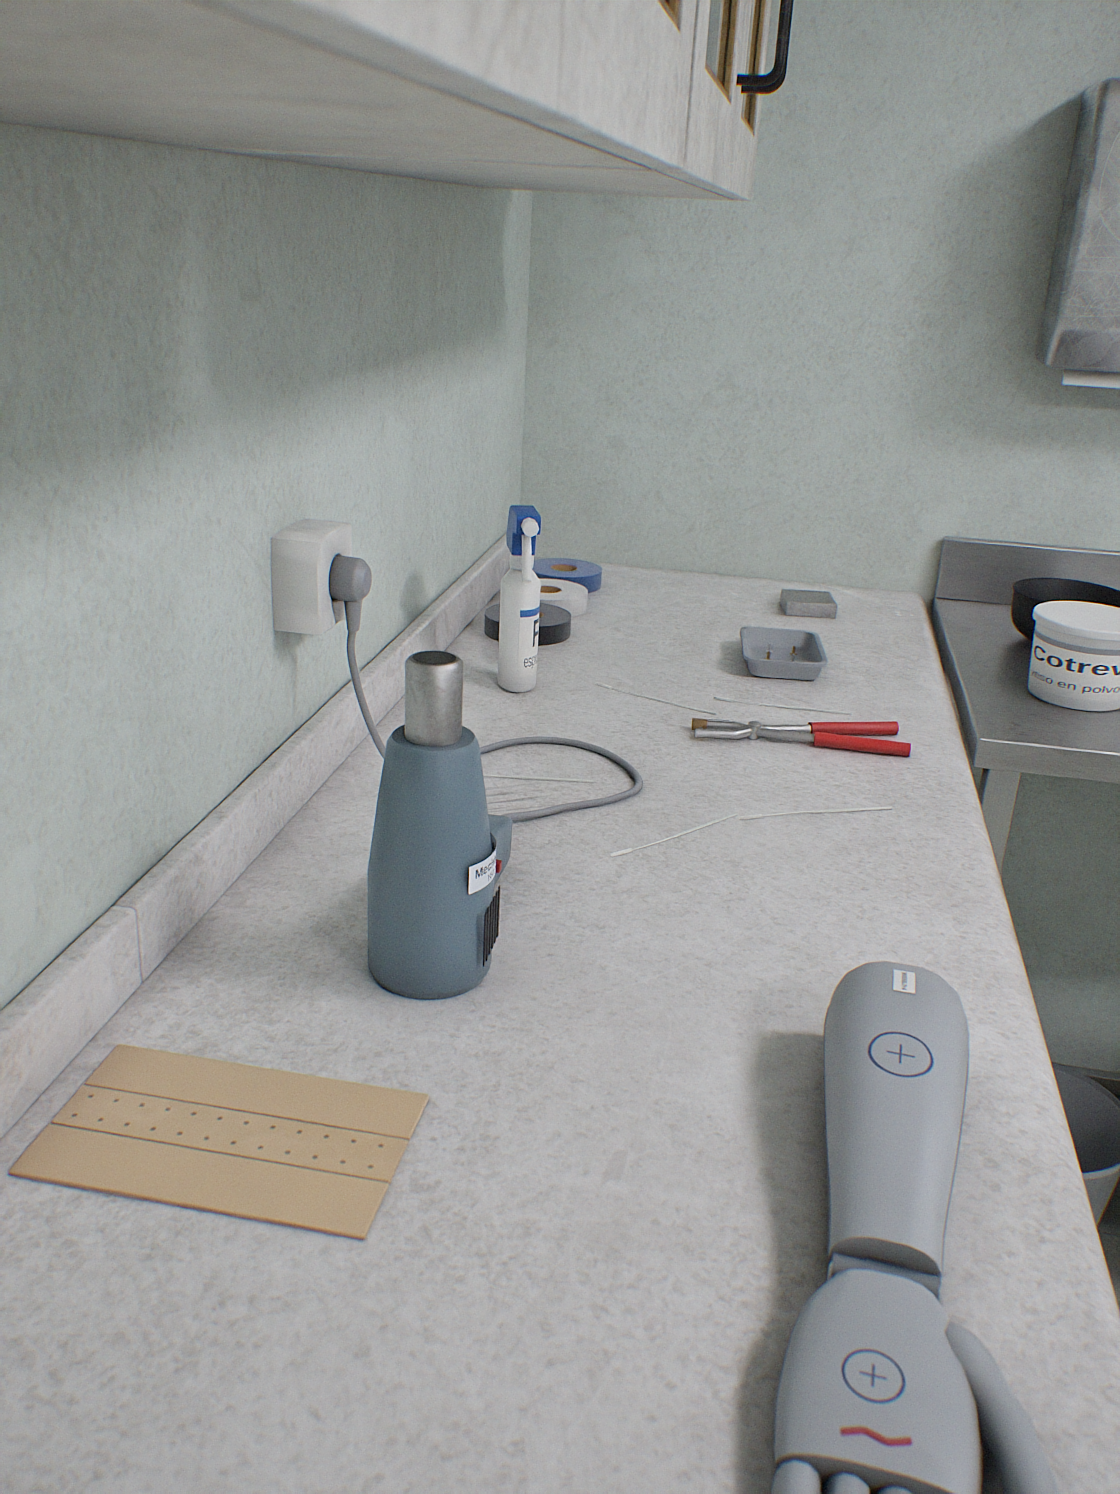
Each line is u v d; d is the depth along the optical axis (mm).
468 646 1592
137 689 862
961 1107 729
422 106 407
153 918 875
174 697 917
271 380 1019
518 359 1879
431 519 1522
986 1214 707
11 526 701
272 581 1065
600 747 1289
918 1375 568
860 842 1133
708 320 1859
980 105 1700
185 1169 704
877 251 1785
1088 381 1720
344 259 1145
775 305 1835
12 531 702
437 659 822
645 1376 597
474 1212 689
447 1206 692
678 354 1884
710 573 1991
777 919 999
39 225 694
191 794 963
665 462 1943
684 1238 679
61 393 733
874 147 1741
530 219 1850
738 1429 573
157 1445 551
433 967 861
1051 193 1721
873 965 821
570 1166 726
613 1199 704
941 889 1058
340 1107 759
